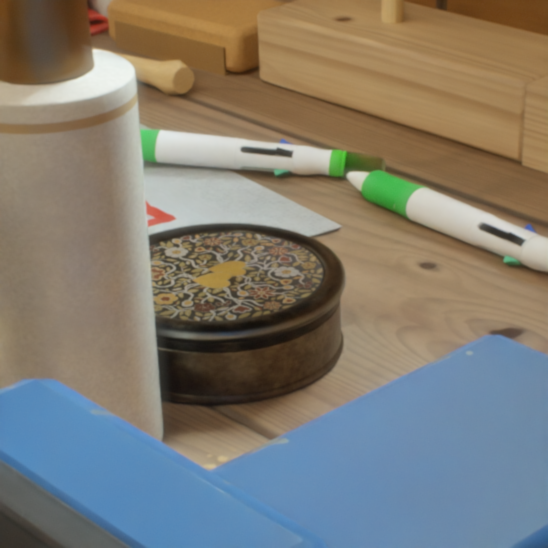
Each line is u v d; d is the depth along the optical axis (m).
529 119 0.747
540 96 0.737
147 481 0.280
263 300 0.566
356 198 0.730
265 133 0.810
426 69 0.784
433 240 0.685
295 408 0.559
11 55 0.458
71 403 0.306
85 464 0.286
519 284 0.643
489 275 0.652
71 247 0.475
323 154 0.747
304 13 0.856
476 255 0.670
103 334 0.494
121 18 0.940
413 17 0.843
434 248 0.677
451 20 0.836
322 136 0.804
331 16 0.849
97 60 0.482
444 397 0.378
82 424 0.298
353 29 0.827
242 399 0.560
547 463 0.350
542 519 0.331
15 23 0.452
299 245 0.608
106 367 0.500
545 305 0.626
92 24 0.988
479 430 0.364
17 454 0.289
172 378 0.560
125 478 0.281
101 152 0.466
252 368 0.556
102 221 0.476
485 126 0.769
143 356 0.510
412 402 0.376
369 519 0.333
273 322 0.549
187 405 0.563
